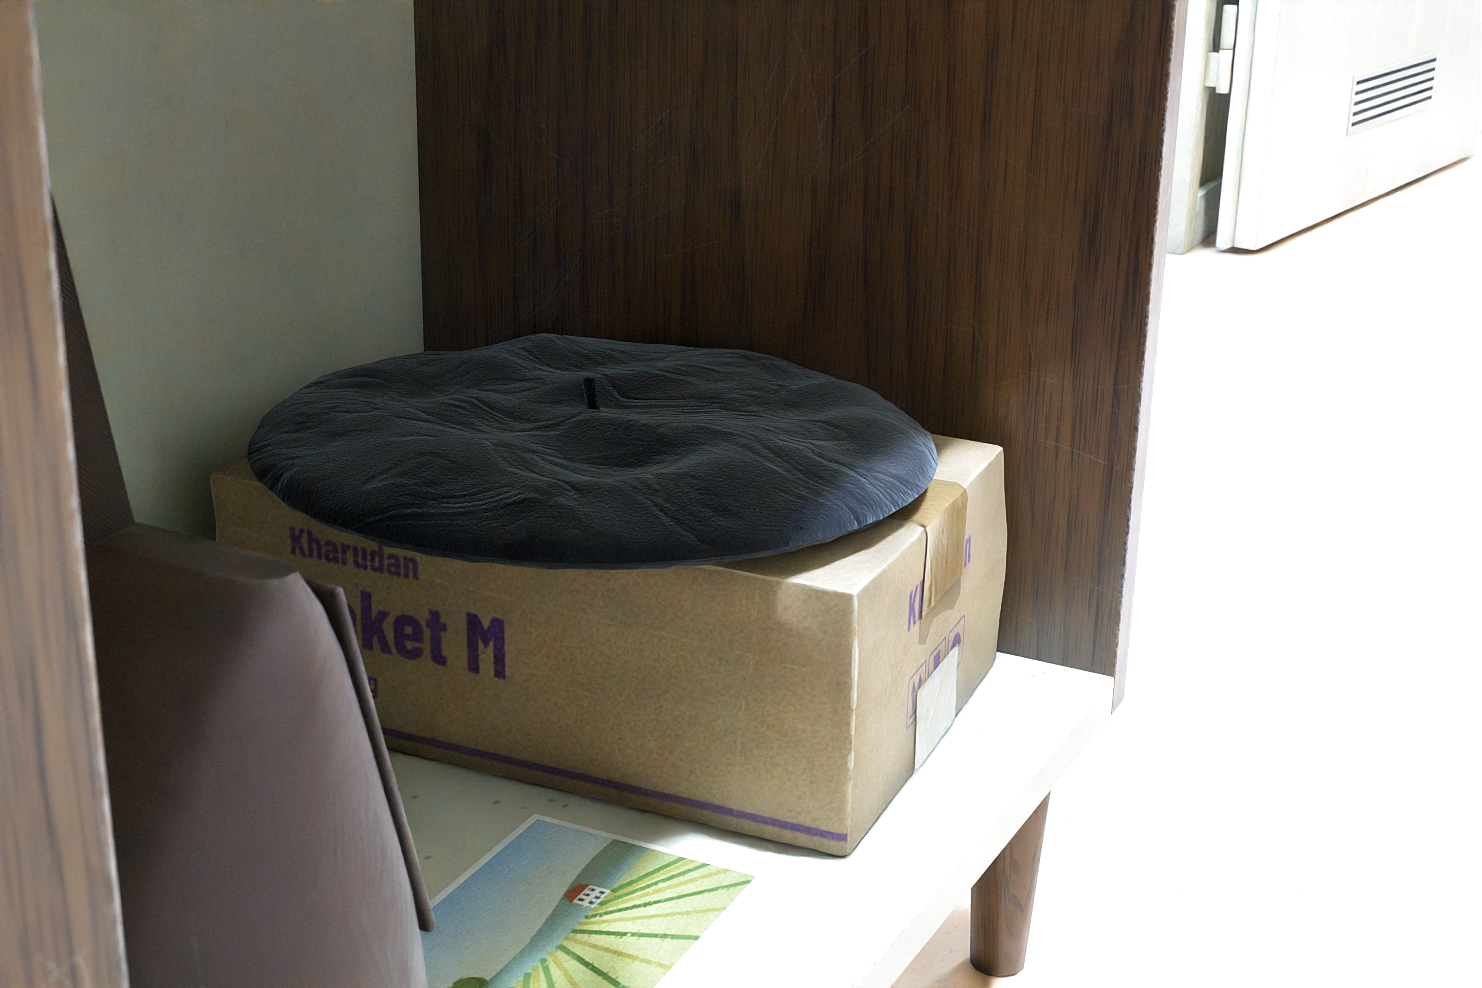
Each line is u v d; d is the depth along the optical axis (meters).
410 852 0.445
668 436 0.712
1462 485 1.483
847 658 0.658
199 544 0.402
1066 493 0.813
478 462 0.684
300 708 0.387
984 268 0.801
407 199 0.912
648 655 0.690
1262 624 1.231
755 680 0.675
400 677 0.737
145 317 0.776
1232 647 1.198
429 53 0.893
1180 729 1.094
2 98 0.235
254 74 0.806
